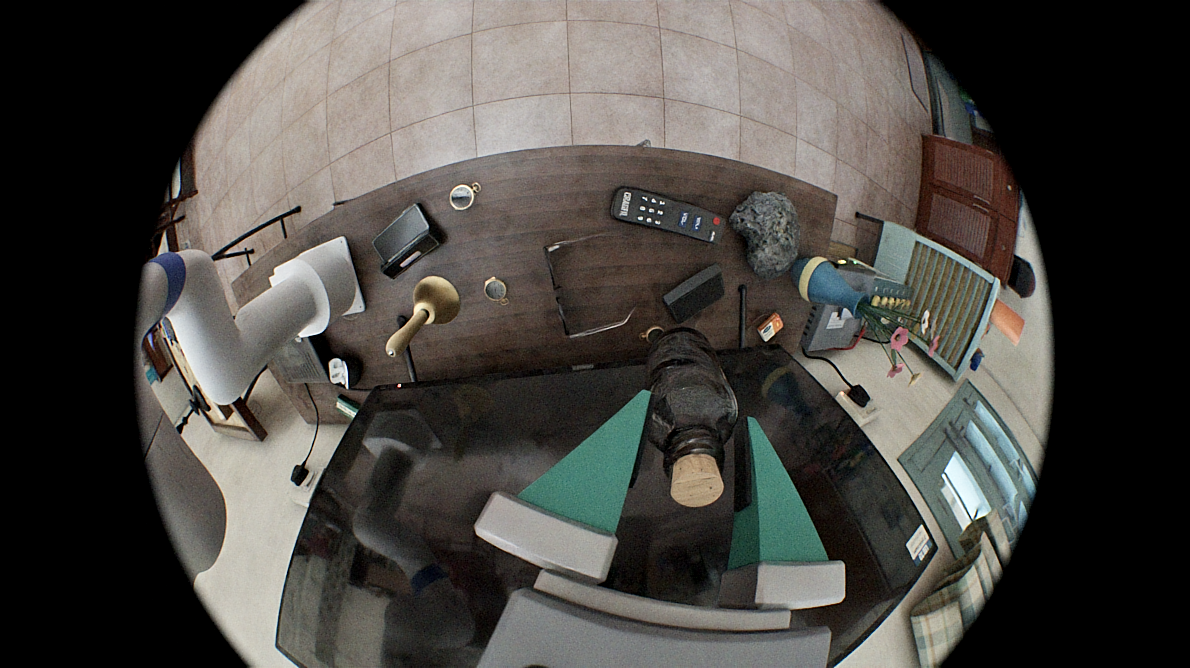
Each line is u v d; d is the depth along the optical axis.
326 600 0.088
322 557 0.121
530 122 0.576
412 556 0.154
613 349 0.443
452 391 0.334
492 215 0.293
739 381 0.330
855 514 0.149
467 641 0.104
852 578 0.102
